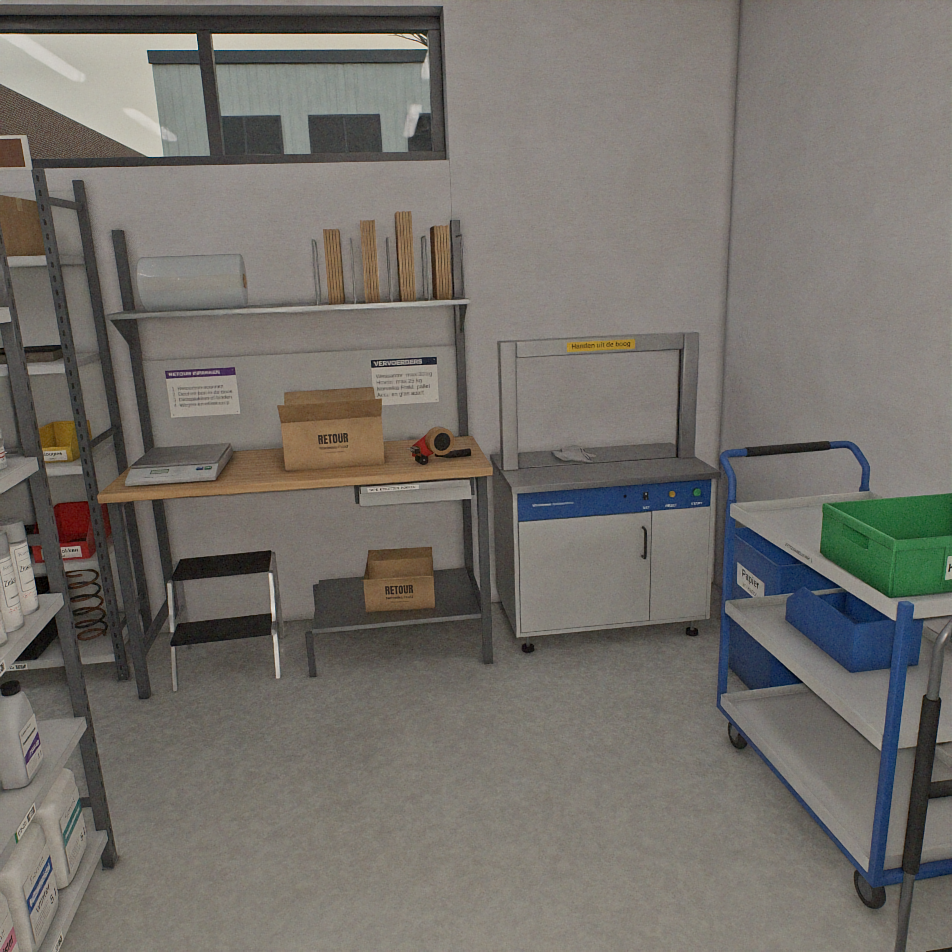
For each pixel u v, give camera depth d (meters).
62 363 3.041
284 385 3.571
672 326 3.772
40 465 2.008
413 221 3.489
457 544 3.903
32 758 1.921
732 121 3.569
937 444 2.424
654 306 3.736
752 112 3.405
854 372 2.815
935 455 2.436
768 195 3.321
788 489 3.327
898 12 2.461
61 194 3.264
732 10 3.449
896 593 1.893
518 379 3.735
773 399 3.399
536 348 3.349
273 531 3.758
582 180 3.544
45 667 3.307
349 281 3.516
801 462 3.210
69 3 3.104
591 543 3.365
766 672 2.960
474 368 3.692
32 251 3.129
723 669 2.716
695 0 3.418
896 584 1.883
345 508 3.778
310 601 3.873
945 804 2.204
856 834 2.104
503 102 3.416
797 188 3.098
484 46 3.349
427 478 3.120
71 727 2.137
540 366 3.733
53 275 2.929
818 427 3.069
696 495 3.367
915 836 1.704
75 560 3.235
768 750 2.435
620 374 3.797
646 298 3.721
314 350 3.571
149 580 3.735
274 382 3.561
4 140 2.793
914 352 2.498
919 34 2.378
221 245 3.405
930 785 1.687
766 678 2.965
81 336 3.414
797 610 2.482
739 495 3.785
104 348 3.410
